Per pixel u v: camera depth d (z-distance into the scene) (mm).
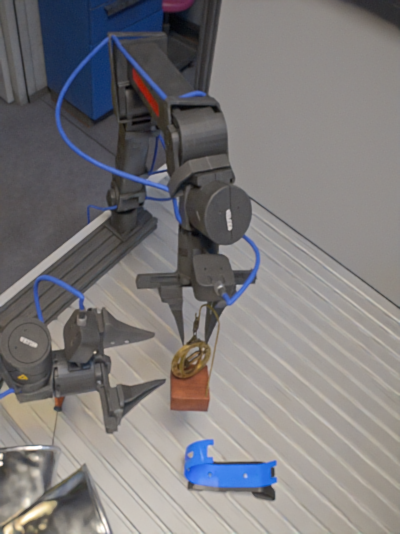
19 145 2439
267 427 912
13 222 2153
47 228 2146
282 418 924
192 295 1068
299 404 942
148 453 872
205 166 555
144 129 825
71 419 898
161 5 2372
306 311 1064
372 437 913
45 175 2330
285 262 1137
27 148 2430
